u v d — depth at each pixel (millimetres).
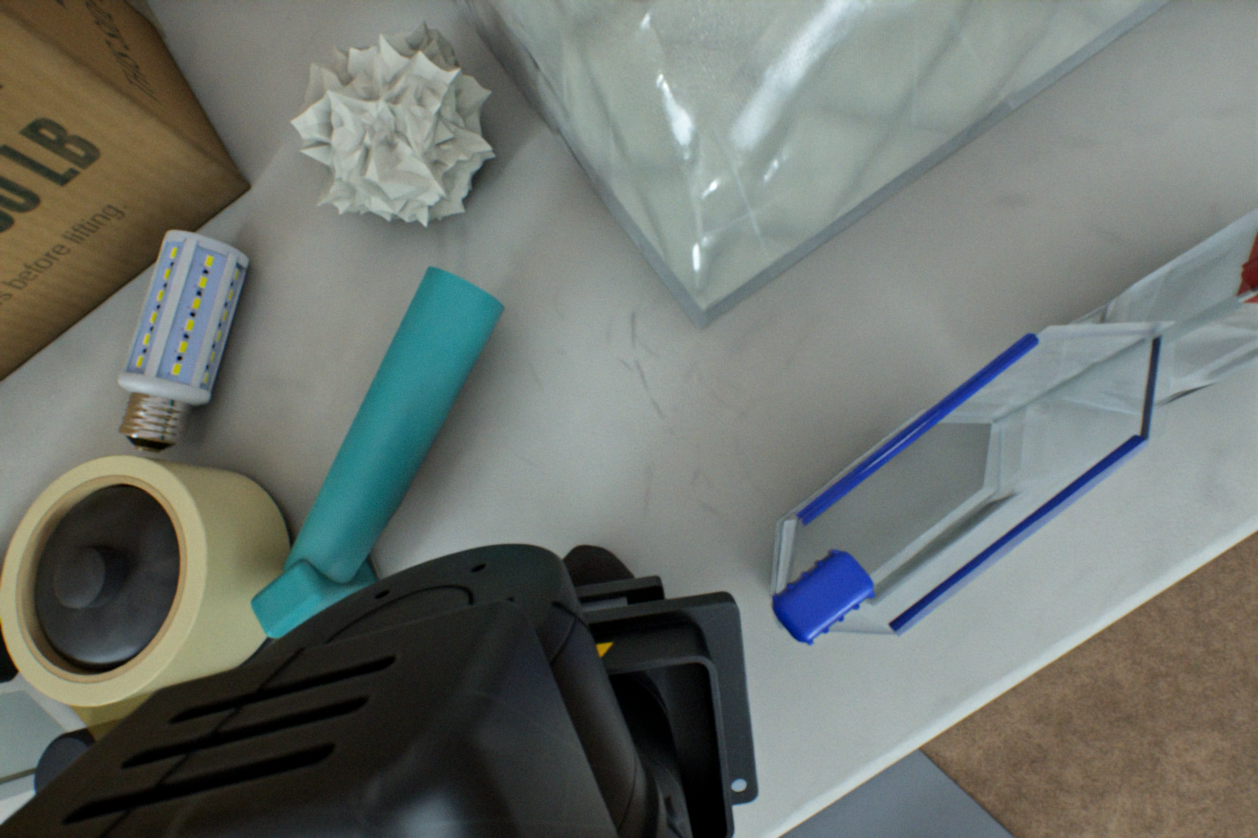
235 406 327
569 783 79
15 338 342
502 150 325
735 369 282
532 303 306
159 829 58
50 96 263
